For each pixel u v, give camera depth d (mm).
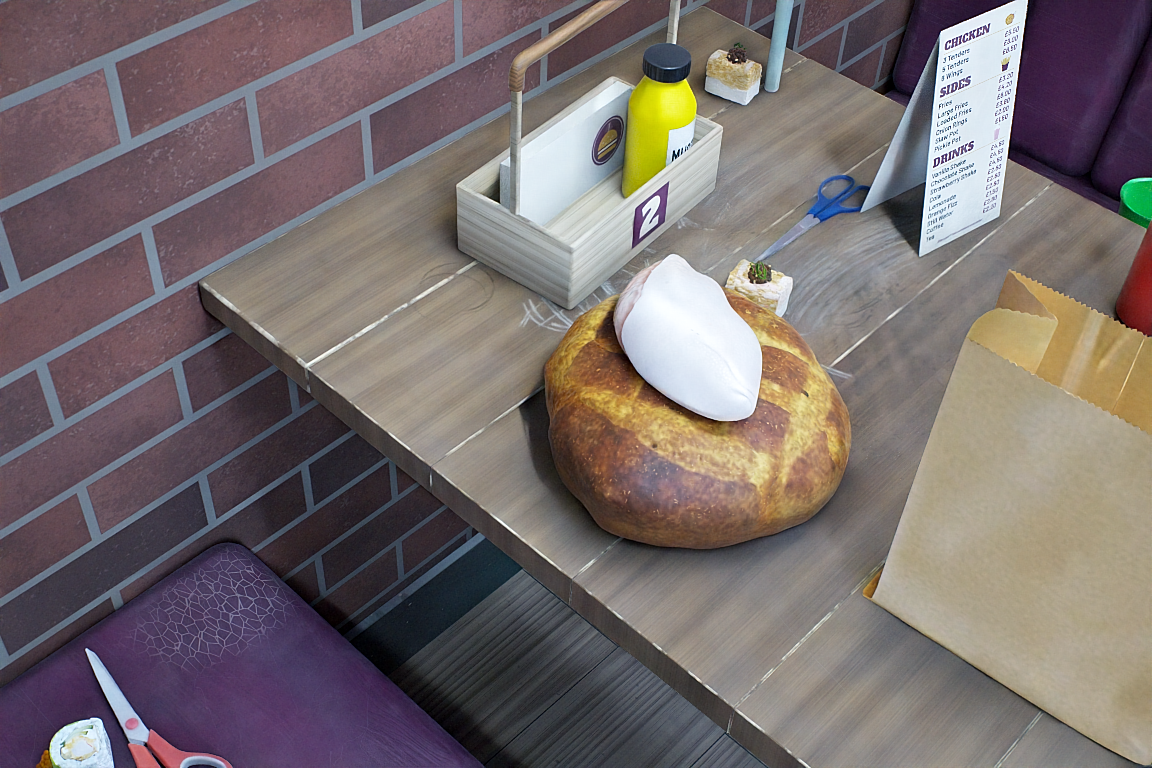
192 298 1184
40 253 1041
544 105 1372
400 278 1183
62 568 1240
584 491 973
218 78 1080
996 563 867
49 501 1185
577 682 1784
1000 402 801
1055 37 1746
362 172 1261
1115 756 890
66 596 1264
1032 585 856
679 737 1735
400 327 1141
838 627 951
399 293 1170
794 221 1261
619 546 992
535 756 1708
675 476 943
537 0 1316
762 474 948
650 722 1748
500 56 1319
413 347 1125
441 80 1275
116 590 1312
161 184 1093
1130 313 1168
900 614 952
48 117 984
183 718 1206
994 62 1167
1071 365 811
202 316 1205
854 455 1063
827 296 1190
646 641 940
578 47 1402
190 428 1269
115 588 1309
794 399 982
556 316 1158
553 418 1004
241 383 1289
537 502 1017
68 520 1214
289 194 1206
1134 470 764
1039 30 1757
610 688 1780
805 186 1298
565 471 988
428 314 1153
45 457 1154
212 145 1111
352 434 1464
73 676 1231
